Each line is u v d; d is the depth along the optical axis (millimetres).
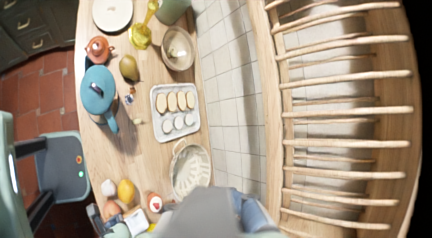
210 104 696
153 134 572
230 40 525
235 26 488
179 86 654
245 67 494
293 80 352
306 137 342
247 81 500
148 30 520
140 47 516
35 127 550
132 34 475
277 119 230
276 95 224
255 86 475
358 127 190
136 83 518
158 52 585
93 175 387
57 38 549
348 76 110
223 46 560
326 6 205
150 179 555
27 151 287
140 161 527
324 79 148
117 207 404
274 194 252
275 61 219
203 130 745
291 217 383
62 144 638
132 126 508
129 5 451
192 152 679
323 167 302
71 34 642
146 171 544
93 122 396
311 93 316
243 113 542
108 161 434
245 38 465
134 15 491
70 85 830
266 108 434
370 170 143
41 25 343
